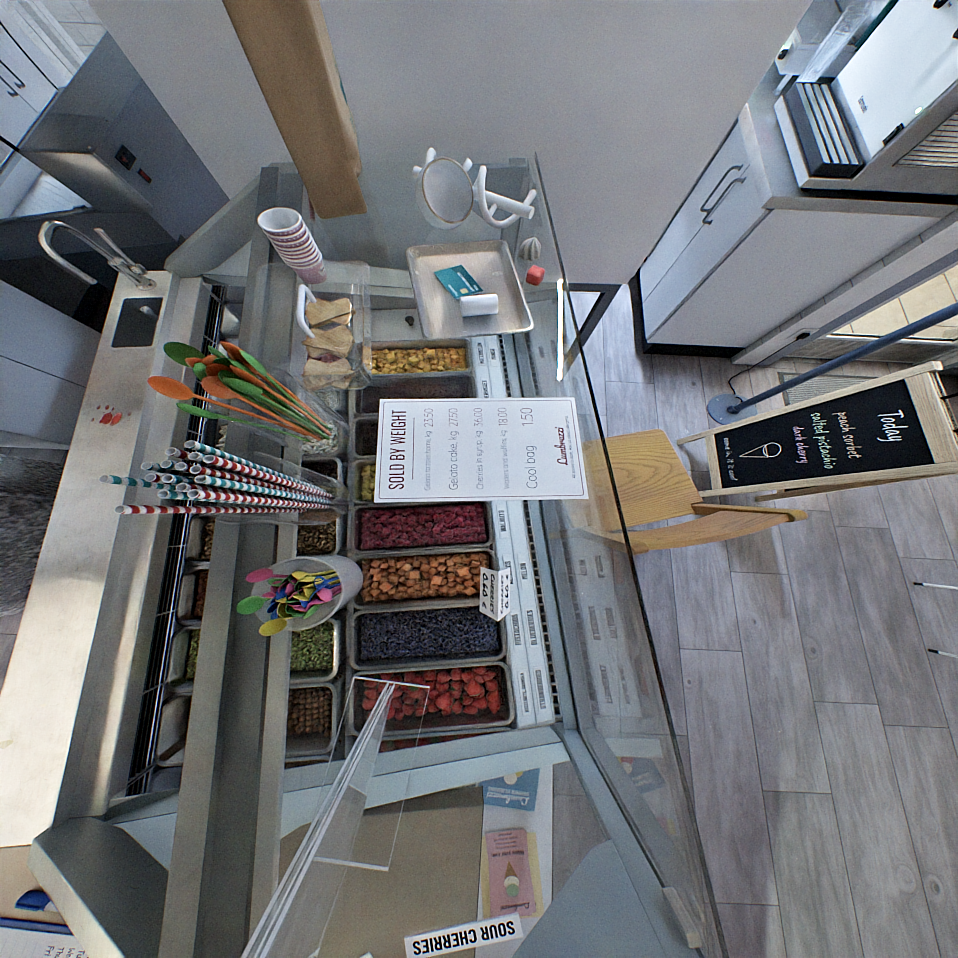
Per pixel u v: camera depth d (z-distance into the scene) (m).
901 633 1.454
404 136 0.685
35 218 1.040
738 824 1.243
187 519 0.711
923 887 1.199
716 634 1.439
